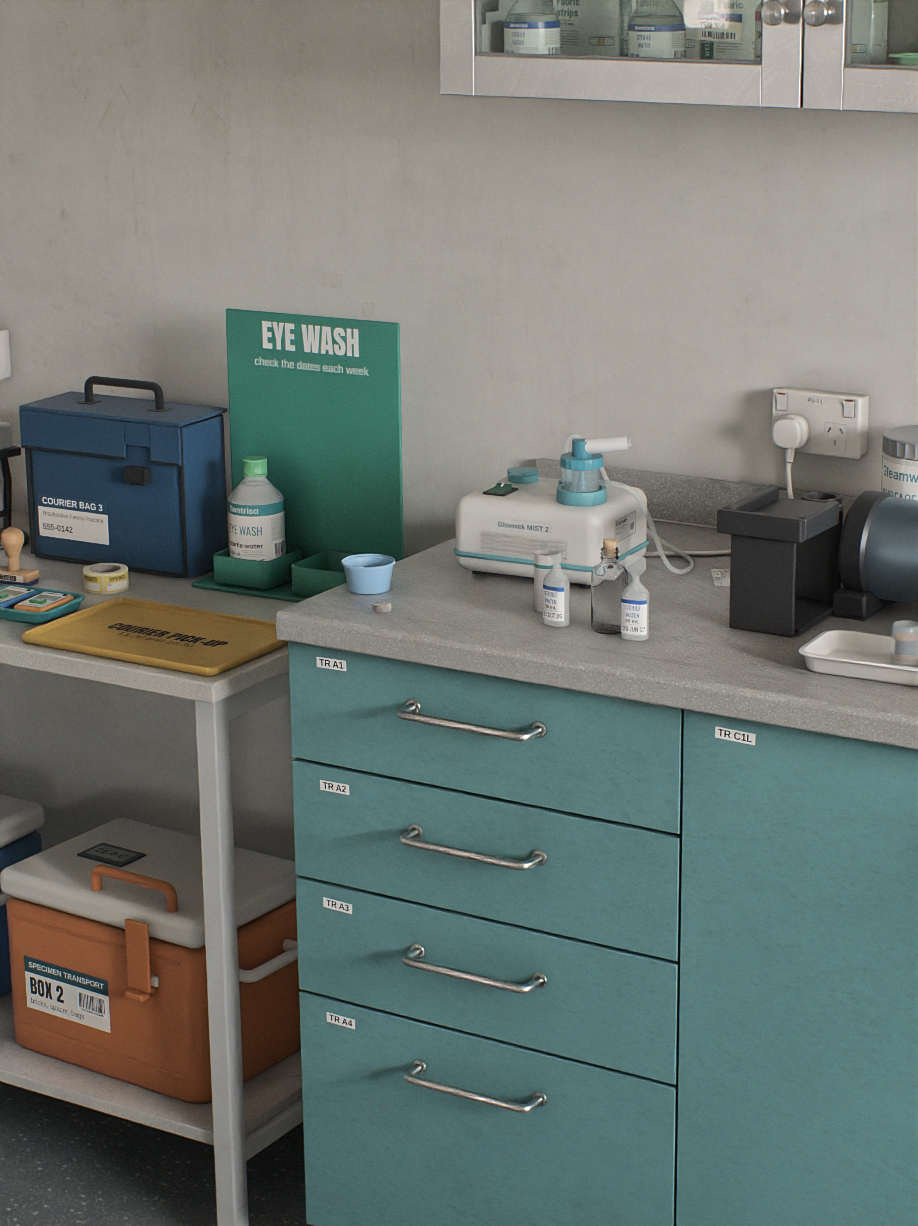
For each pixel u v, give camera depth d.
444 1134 2.959
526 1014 2.854
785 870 2.632
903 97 2.634
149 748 3.836
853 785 2.567
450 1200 2.979
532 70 2.853
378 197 3.382
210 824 3.099
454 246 3.339
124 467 3.446
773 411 3.118
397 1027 2.957
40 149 3.664
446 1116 2.951
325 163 3.413
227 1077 3.187
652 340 3.220
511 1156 2.915
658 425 3.245
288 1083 3.370
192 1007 3.273
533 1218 2.921
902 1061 2.615
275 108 3.433
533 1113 2.883
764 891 2.652
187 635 3.197
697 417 3.213
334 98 3.380
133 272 3.629
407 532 3.490
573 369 3.290
